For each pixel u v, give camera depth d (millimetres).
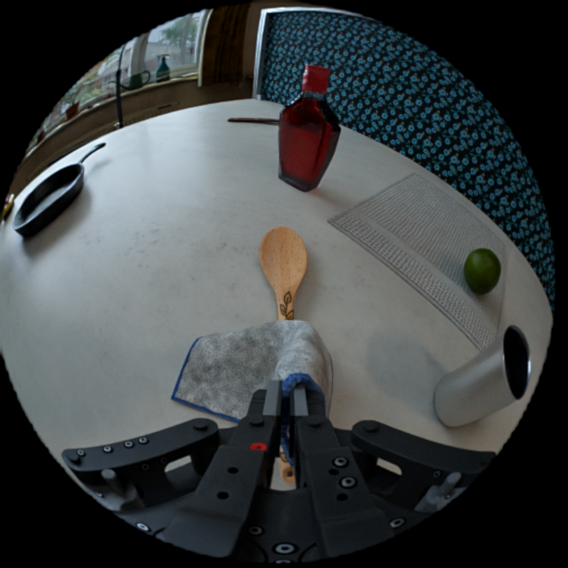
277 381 113
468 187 520
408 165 590
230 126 621
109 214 338
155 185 394
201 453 63
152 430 170
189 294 262
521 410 162
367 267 312
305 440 63
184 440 60
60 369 181
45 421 132
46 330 203
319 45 562
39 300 225
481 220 476
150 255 291
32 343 186
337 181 449
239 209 361
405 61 403
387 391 212
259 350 212
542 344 243
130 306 243
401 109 547
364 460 60
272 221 349
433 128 506
